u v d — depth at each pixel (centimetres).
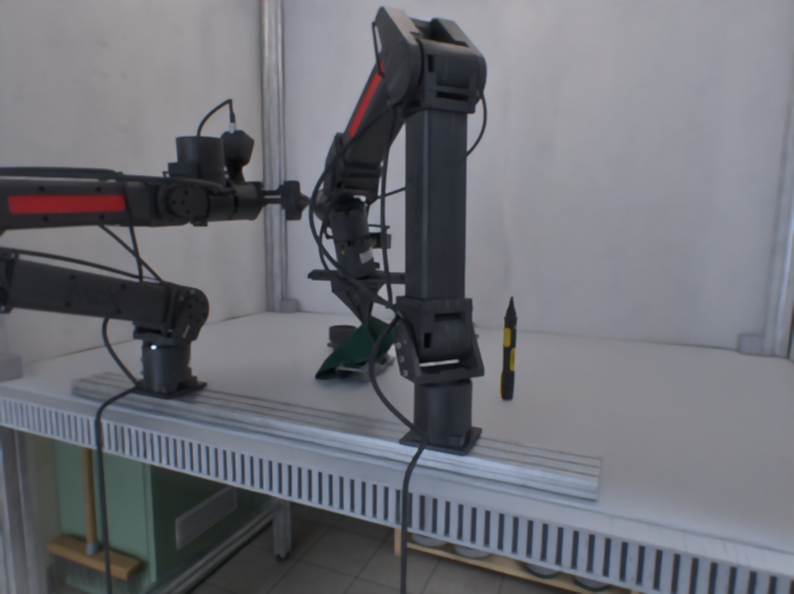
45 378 82.2
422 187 50.9
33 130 89.7
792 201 99.6
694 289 111.8
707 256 110.0
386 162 55.0
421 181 51.0
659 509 45.6
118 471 135.0
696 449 58.4
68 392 75.5
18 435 85.7
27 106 88.5
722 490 49.1
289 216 81.0
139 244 110.9
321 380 83.1
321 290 149.3
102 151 101.8
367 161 70.1
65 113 95.0
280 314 146.4
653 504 46.4
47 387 77.7
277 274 148.8
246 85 137.5
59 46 93.2
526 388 80.3
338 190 72.6
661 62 108.5
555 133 118.6
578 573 43.8
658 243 113.0
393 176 136.1
